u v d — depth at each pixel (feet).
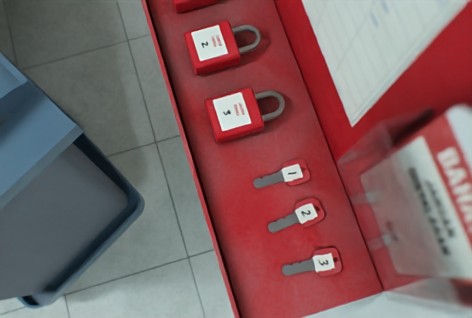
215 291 4.083
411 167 0.644
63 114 1.467
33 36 4.750
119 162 4.396
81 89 4.593
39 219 2.544
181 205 4.283
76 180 2.524
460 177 0.531
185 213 4.264
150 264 4.150
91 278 4.125
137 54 4.683
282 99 1.187
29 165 1.429
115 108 4.537
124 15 4.798
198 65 1.193
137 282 4.111
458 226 0.567
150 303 4.064
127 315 4.041
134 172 4.369
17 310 4.063
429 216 0.634
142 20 4.781
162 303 4.063
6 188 1.411
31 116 1.461
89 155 3.931
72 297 4.085
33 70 4.652
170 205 4.284
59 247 3.158
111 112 4.527
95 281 4.118
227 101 1.161
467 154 0.506
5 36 4.754
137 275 4.127
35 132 1.451
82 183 2.625
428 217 0.638
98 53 4.691
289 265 1.115
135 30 4.752
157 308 4.052
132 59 4.669
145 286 4.101
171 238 4.207
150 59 4.667
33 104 1.470
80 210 2.956
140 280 4.115
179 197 4.303
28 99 1.473
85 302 4.073
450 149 0.535
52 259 3.222
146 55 4.679
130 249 4.186
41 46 4.720
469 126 0.488
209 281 4.106
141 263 4.153
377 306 1.286
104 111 4.530
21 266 2.844
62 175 2.333
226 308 4.045
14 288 3.011
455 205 0.560
